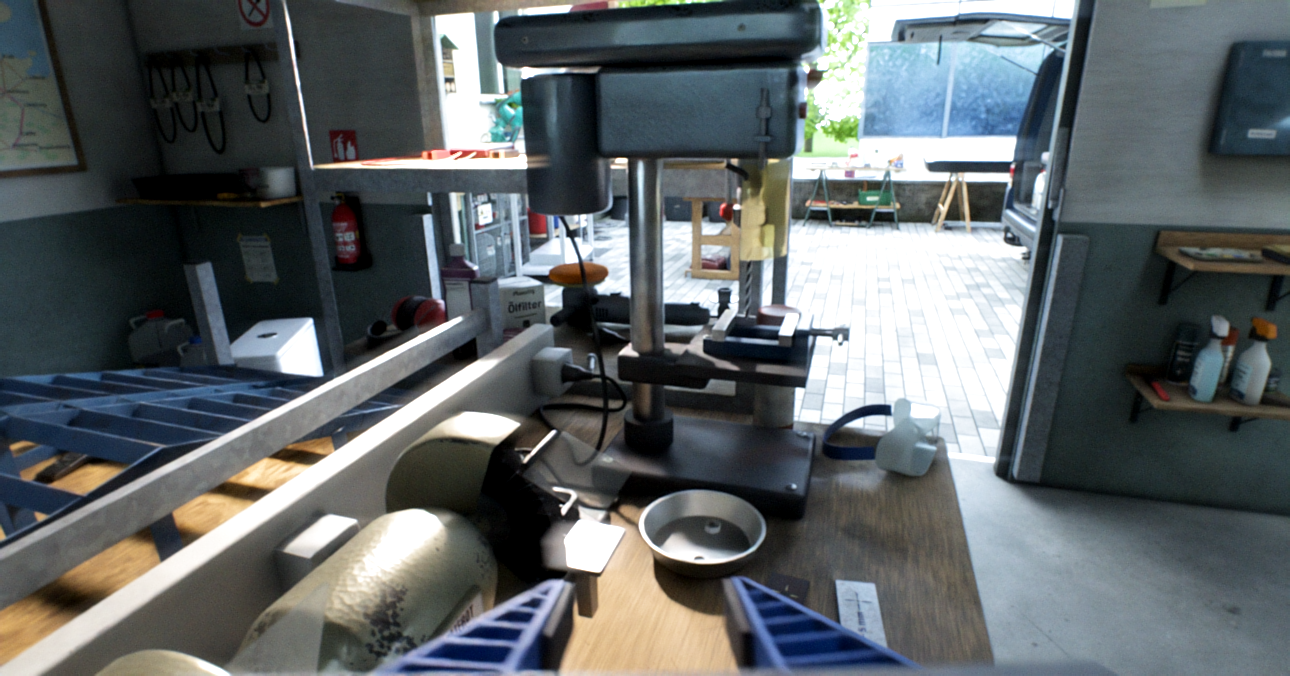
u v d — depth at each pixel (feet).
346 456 2.368
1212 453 7.536
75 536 1.711
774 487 2.707
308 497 2.151
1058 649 5.737
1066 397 7.846
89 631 1.542
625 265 21.119
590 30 2.389
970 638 2.046
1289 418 6.366
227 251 11.312
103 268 10.377
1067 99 7.016
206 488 2.075
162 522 2.069
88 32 9.849
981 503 7.951
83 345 10.184
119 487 1.941
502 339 3.758
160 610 1.686
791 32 2.188
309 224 4.263
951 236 25.069
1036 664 0.178
